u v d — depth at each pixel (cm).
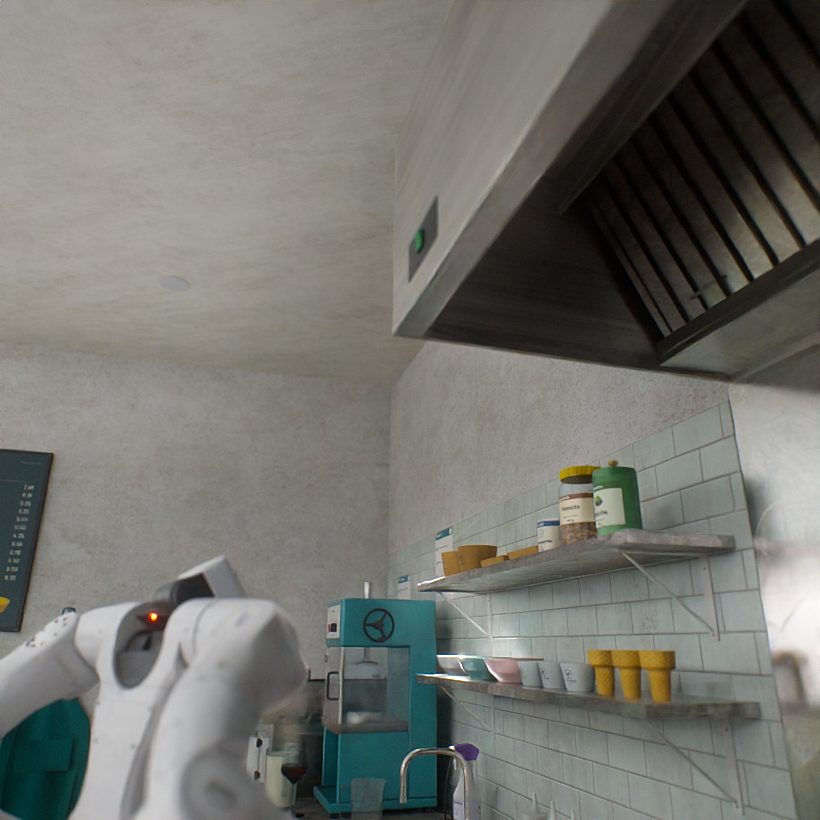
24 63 181.5
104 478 342.0
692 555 137.2
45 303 309.5
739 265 111.7
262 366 377.5
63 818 290.3
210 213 244.0
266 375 385.6
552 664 157.0
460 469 279.2
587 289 131.3
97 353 361.0
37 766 291.5
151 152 213.9
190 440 361.0
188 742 59.4
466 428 277.6
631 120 113.5
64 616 109.9
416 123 115.5
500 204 81.4
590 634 174.3
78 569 325.4
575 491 188.9
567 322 127.2
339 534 368.9
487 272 125.4
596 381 185.6
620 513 135.1
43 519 327.8
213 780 56.0
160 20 168.7
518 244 129.7
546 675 157.5
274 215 244.8
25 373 346.8
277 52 177.5
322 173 222.8
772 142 99.6
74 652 105.0
